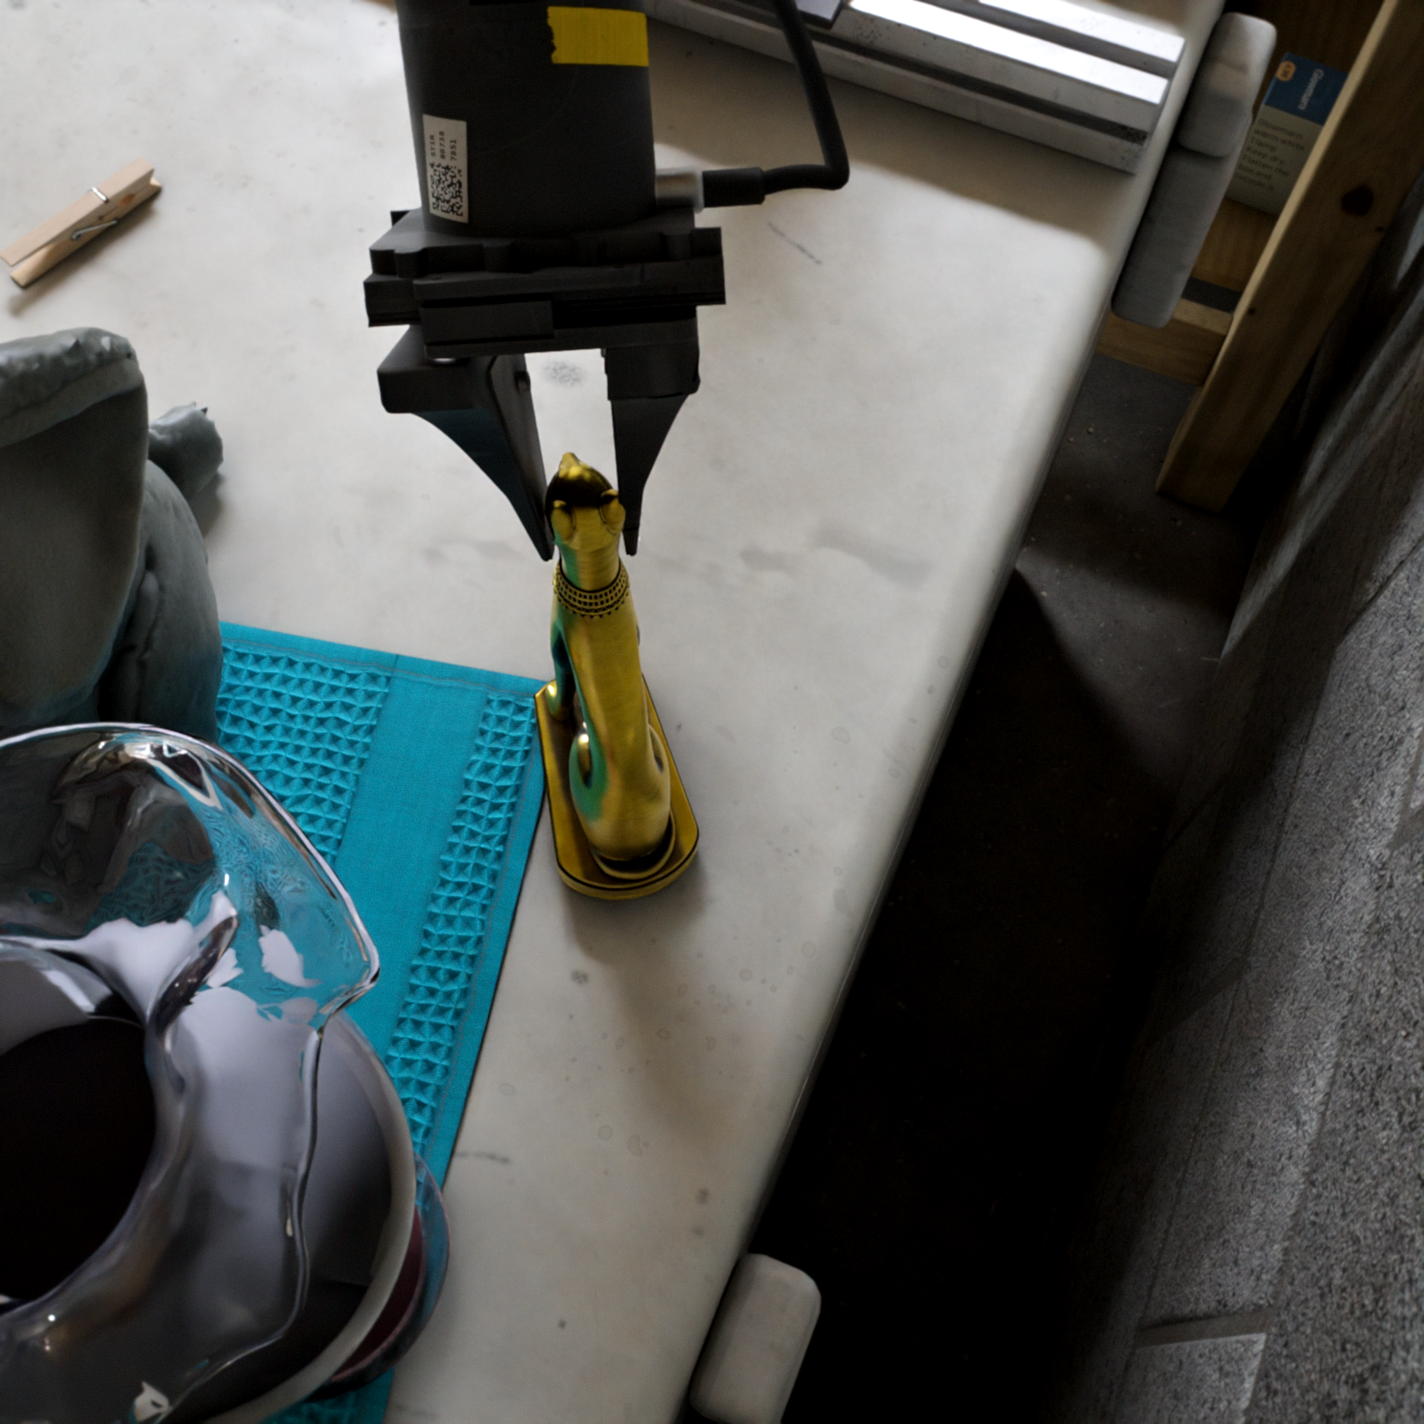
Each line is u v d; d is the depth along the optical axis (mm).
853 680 584
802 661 587
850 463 621
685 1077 527
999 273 657
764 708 580
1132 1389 833
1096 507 1593
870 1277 1306
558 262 360
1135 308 874
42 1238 396
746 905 550
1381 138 1131
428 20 351
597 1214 510
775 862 557
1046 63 649
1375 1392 528
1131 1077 1166
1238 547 1576
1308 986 793
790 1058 533
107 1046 399
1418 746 768
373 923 545
